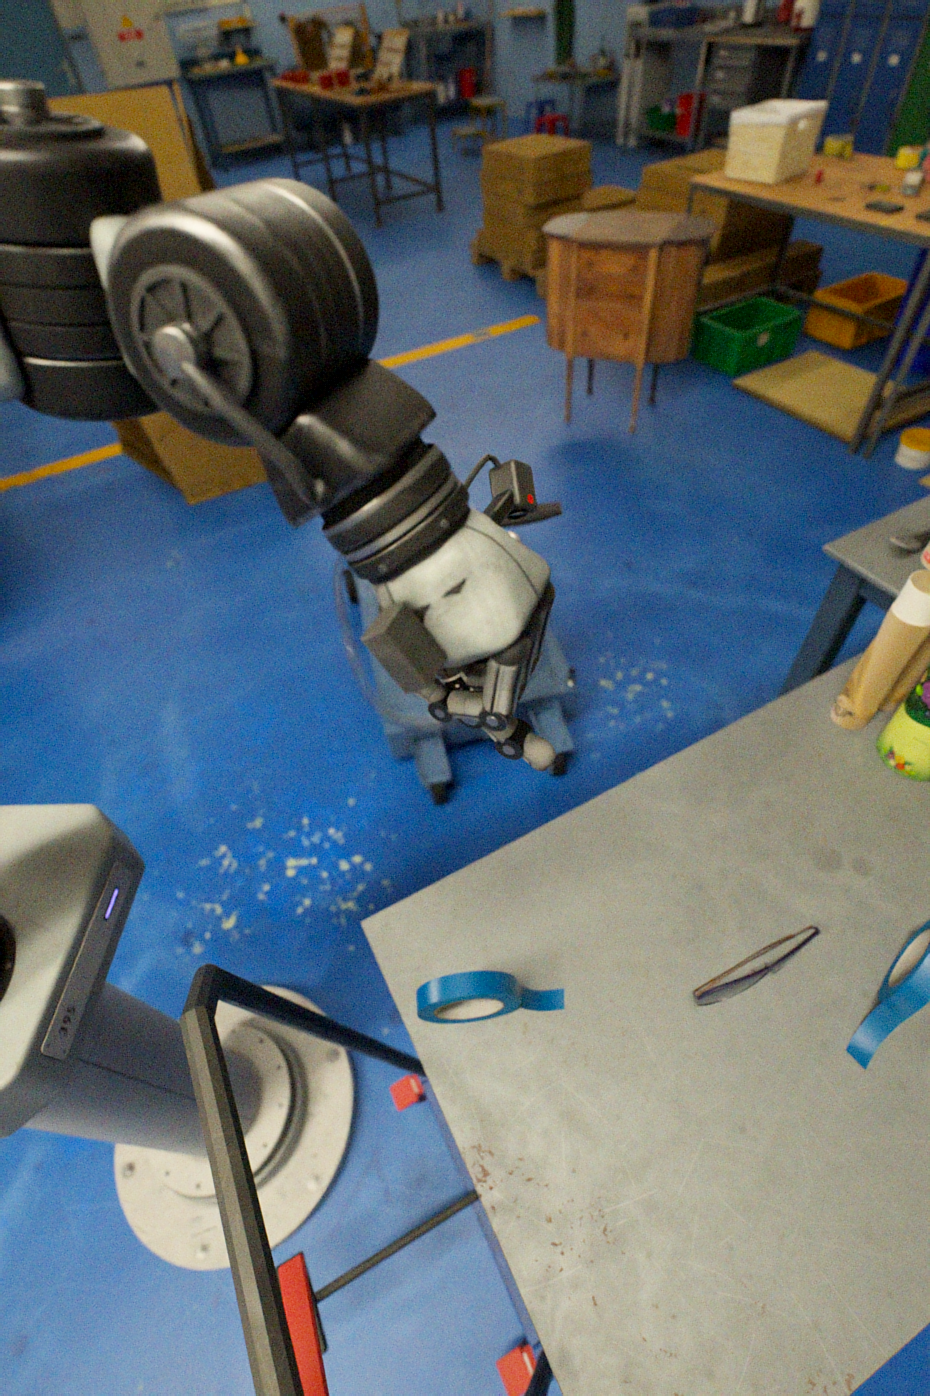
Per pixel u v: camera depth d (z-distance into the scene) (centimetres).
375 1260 87.9
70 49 676.0
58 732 200.4
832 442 264.5
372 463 21.9
